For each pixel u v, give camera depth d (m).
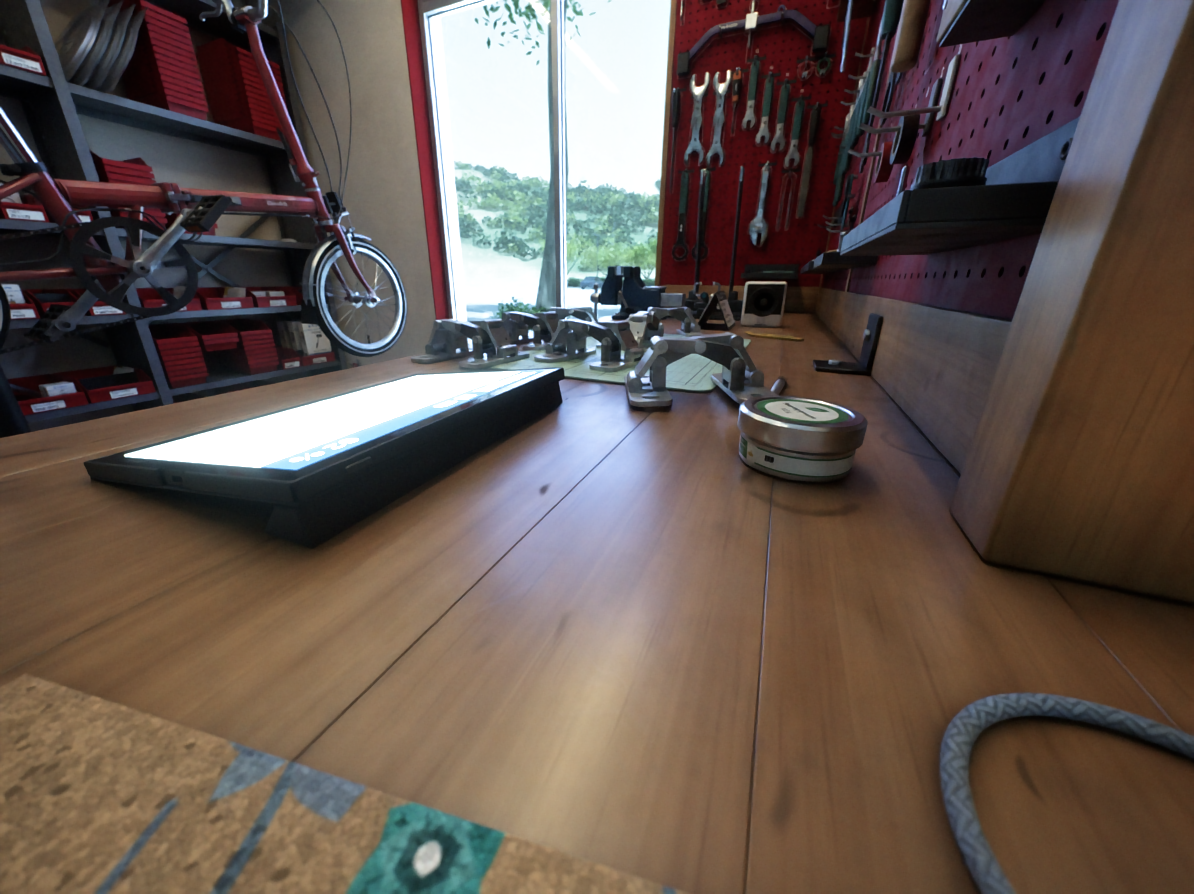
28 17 1.524
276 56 2.239
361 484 0.200
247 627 0.137
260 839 0.082
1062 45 0.219
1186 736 0.102
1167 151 0.121
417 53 2.065
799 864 0.083
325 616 0.142
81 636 0.133
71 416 1.944
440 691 0.117
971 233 0.214
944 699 0.116
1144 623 0.142
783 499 0.221
